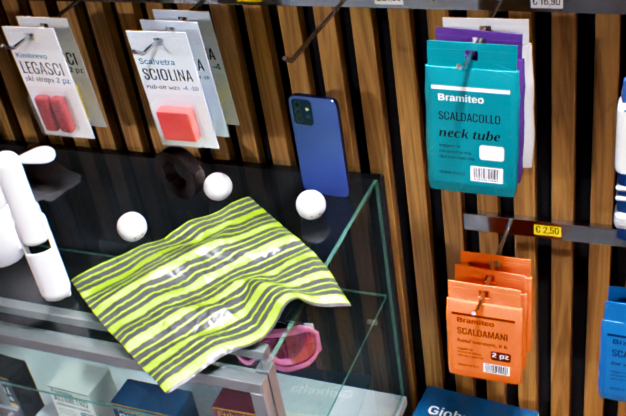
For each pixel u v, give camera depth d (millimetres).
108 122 1598
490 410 1568
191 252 1290
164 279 1263
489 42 1099
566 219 1372
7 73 1618
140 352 1160
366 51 1332
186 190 1425
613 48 1195
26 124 1674
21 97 1639
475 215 1413
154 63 1261
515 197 1382
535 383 1585
